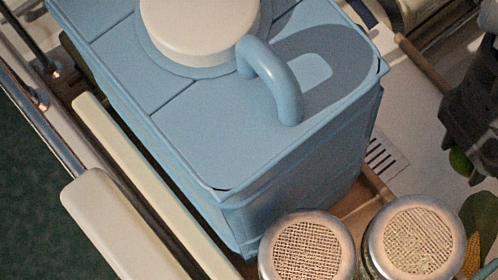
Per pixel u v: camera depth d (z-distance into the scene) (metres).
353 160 0.595
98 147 2.007
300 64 0.455
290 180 0.504
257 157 0.443
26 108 1.037
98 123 0.664
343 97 0.450
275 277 0.523
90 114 0.666
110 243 0.831
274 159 0.443
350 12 1.669
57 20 0.495
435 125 1.055
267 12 0.461
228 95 0.452
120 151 0.658
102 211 0.839
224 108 0.450
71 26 0.463
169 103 0.451
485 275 0.606
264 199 0.497
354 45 0.457
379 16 1.677
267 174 0.451
